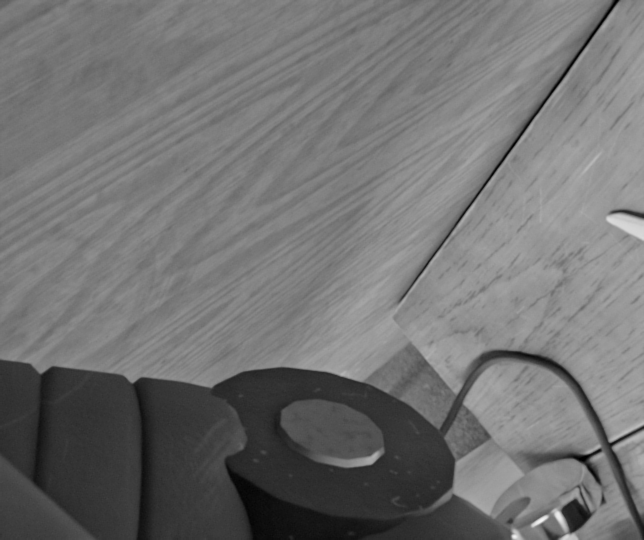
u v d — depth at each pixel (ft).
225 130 0.771
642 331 1.639
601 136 1.457
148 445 0.227
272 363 1.842
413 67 0.969
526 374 2.021
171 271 0.968
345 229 1.349
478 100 1.270
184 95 0.669
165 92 0.645
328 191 1.129
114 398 0.236
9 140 0.555
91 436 0.222
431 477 0.244
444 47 0.984
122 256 0.839
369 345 2.731
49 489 0.212
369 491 0.232
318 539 0.223
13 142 0.560
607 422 1.879
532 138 1.588
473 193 1.849
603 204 1.540
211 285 1.111
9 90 0.513
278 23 0.677
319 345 2.070
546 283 1.785
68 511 0.212
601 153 1.478
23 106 0.536
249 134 0.813
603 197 1.531
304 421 0.250
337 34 0.766
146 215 0.801
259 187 0.945
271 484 0.225
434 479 0.243
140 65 0.592
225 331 1.350
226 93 0.714
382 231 1.540
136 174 0.721
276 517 0.223
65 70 0.537
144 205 0.780
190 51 0.622
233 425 0.240
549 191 1.630
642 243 1.518
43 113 0.558
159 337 1.137
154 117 0.664
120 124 0.638
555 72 1.463
